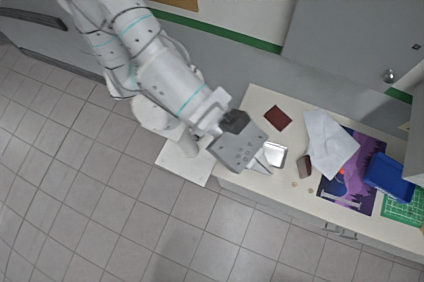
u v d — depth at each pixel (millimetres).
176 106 472
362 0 436
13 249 1688
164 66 450
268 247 1686
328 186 928
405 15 418
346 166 950
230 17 748
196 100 464
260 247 1688
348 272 1613
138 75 462
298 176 946
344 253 1655
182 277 1636
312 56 652
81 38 1327
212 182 1836
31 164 1909
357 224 883
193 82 468
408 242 852
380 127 974
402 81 685
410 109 783
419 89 644
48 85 2147
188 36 933
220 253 1681
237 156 501
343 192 919
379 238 863
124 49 714
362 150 969
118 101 2068
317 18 527
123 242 1713
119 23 522
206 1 720
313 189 929
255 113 1032
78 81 2146
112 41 656
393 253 1481
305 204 912
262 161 539
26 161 1918
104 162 1903
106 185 1847
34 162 1914
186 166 1866
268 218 1747
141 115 543
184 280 1629
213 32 851
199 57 1048
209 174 1843
